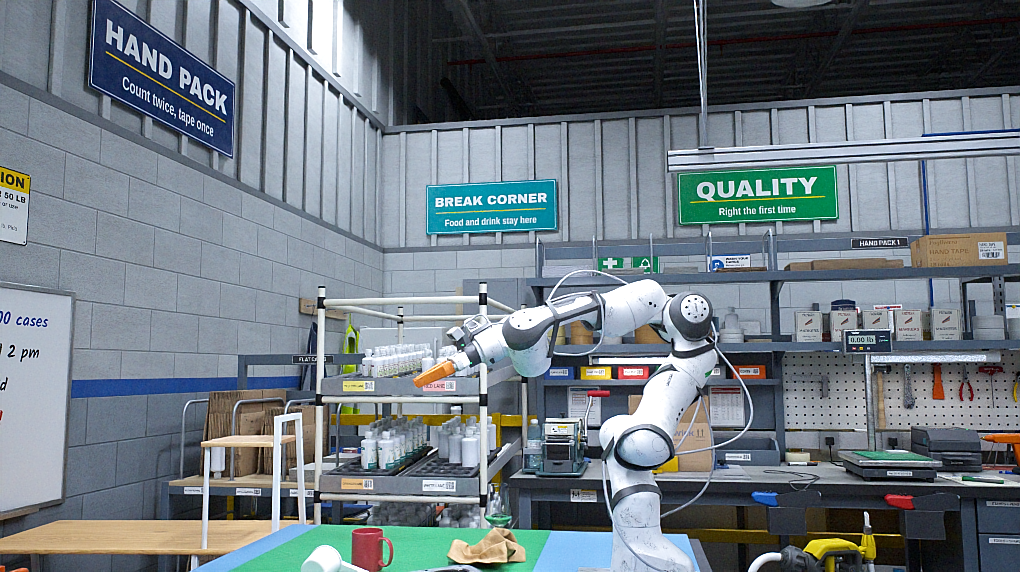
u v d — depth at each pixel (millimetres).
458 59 10161
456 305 6595
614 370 3942
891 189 6381
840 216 6456
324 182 5839
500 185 6980
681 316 1826
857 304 6333
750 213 6561
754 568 2555
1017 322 3465
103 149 3443
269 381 4903
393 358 3272
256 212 4792
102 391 3398
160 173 3846
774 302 3819
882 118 6475
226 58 4545
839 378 3746
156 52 3841
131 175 3627
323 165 5842
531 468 3323
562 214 6880
